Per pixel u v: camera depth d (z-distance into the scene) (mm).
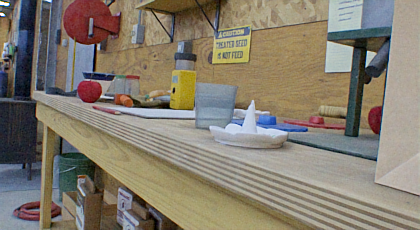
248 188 360
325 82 1132
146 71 2307
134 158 663
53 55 4998
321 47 1150
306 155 430
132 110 876
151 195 596
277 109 1307
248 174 361
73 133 1074
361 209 254
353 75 666
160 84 2126
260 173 346
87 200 1636
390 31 528
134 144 613
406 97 287
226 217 421
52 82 5024
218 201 436
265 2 1382
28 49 3394
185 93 1107
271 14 1352
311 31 1187
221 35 1614
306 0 1209
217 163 406
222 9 1623
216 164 408
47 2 10591
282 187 321
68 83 4085
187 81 1106
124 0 2719
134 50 2498
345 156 448
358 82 658
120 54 2736
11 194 2911
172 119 779
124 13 2704
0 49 14837
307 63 1197
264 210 368
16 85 3395
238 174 374
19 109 3251
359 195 259
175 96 1119
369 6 581
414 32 283
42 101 1478
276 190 327
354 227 258
